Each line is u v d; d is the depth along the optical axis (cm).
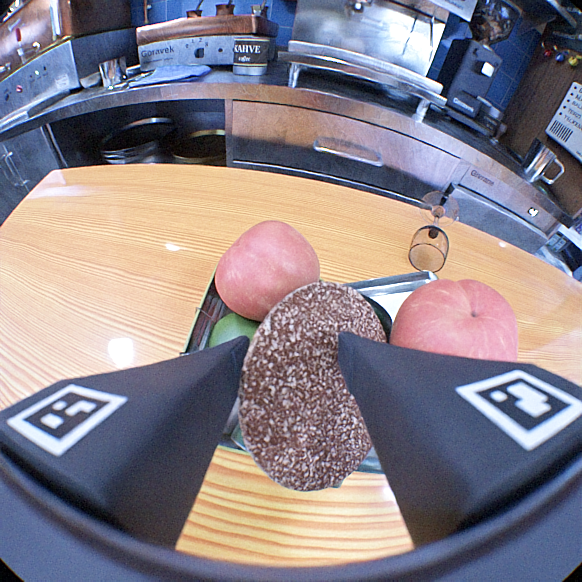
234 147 45.1
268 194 37.5
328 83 41.2
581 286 46.8
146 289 25.1
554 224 44.7
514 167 40.1
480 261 37.6
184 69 37.2
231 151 47.7
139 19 43.4
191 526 12.9
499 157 39.8
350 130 39.3
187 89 32.6
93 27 28.6
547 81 31.5
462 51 36.0
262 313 16.3
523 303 33.9
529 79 39.4
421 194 48.6
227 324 18.3
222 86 32.6
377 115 34.7
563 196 39.7
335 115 37.2
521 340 28.8
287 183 40.0
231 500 15.2
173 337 22.7
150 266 26.9
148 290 25.1
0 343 16.1
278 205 36.2
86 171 37.6
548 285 39.9
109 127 60.3
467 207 47.9
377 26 36.1
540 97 37.9
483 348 8.4
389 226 37.6
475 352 8.5
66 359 18.5
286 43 60.0
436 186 45.8
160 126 66.9
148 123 68.6
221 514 14.2
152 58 39.1
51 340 19.1
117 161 56.0
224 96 34.3
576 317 36.2
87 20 24.5
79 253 26.2
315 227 34.5
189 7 43.9
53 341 19.1
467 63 37.5
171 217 32.0
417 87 37.2
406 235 37.1
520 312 32.3
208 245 29.9
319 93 33.0
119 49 45.0
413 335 10.7
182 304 24.9
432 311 10.5
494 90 54.5
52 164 44.7
